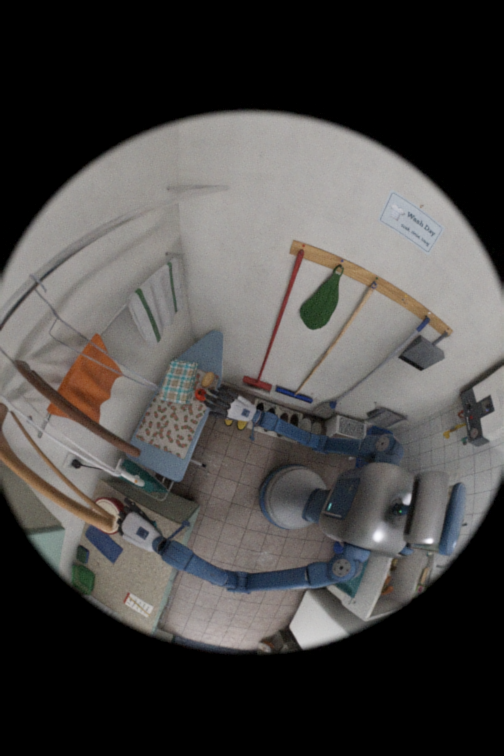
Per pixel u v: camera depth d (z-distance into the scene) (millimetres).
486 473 487
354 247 588
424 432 1297
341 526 506
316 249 650
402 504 406
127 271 558
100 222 325
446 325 619
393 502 439
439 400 1082
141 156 259
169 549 382
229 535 1332
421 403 1209
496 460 438
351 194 405
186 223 688
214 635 700
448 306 551
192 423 939
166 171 400
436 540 199
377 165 258
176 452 857
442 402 1082
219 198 559
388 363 1040
